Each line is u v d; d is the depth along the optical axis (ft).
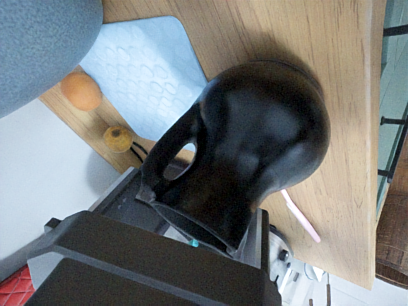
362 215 1.114
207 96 0.681
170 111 1.252
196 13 0.743
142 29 0.898
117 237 0.398
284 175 0.649
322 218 1.328
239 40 0.739
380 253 4.883
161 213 0.706
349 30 0.568
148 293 0.350
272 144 0.602
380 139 1.655
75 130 1.763
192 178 0.603
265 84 0.606
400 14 1.175
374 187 1.025
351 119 0.751
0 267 1.697
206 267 0.389
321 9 0.564
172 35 0.845
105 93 1.487
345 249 1.479
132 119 1.582
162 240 0.410
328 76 0.682
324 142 0.646
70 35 0.779
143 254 0.385
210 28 0.759
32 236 1.791
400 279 5.268
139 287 0.353
